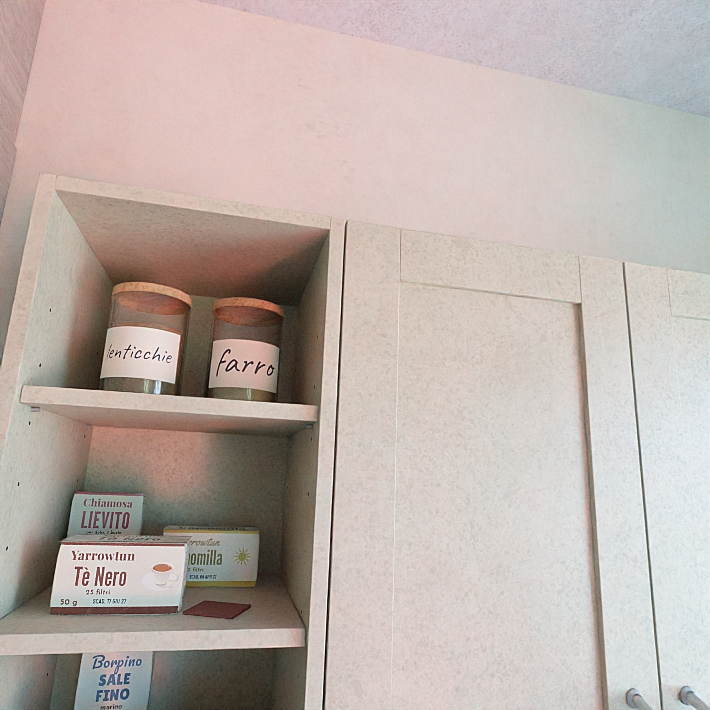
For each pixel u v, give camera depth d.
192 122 0.981
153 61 0.989
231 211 0.600
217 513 0.817
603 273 0.703
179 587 0.567
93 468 0.791
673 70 1.163
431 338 0.632
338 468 0.564
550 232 1.115
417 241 0.648
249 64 1.036
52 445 0.628
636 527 0.631
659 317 0.708
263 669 0.784
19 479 0.538
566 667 0.582
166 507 0.802
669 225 1.197
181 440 0.828
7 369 0.511
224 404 0.563
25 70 0.900
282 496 0.845
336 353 0.592
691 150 1.265
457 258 0.656
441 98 1.126
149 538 0.602
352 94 1.076
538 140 1.163
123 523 0.713
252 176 0.985
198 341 0.868
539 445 0.634
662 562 0.629
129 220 0.623
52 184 0.560
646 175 1.214
